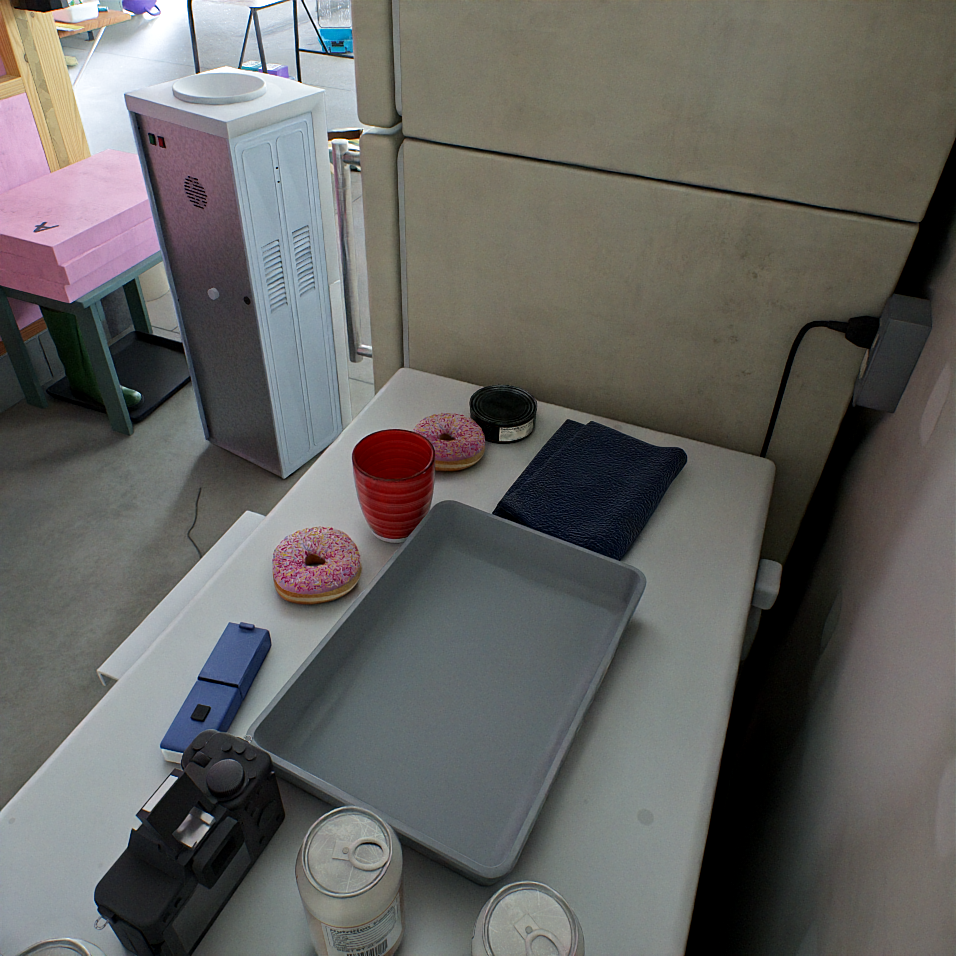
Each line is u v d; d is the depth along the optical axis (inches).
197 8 270.09
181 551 79.08
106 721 27.08
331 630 27.84
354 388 101.57
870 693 26.69
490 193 38.94
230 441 90.22
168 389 99.88
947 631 21.04
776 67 31.34
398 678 28.61
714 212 35.49
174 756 25.63
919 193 32.05
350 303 47.93
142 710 27.45
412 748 26.53
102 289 82.57
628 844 24.45
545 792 23.56
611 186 36.52
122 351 106.19
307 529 32.84
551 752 26.48
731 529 35.23
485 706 27.84
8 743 62.81
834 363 37.49
